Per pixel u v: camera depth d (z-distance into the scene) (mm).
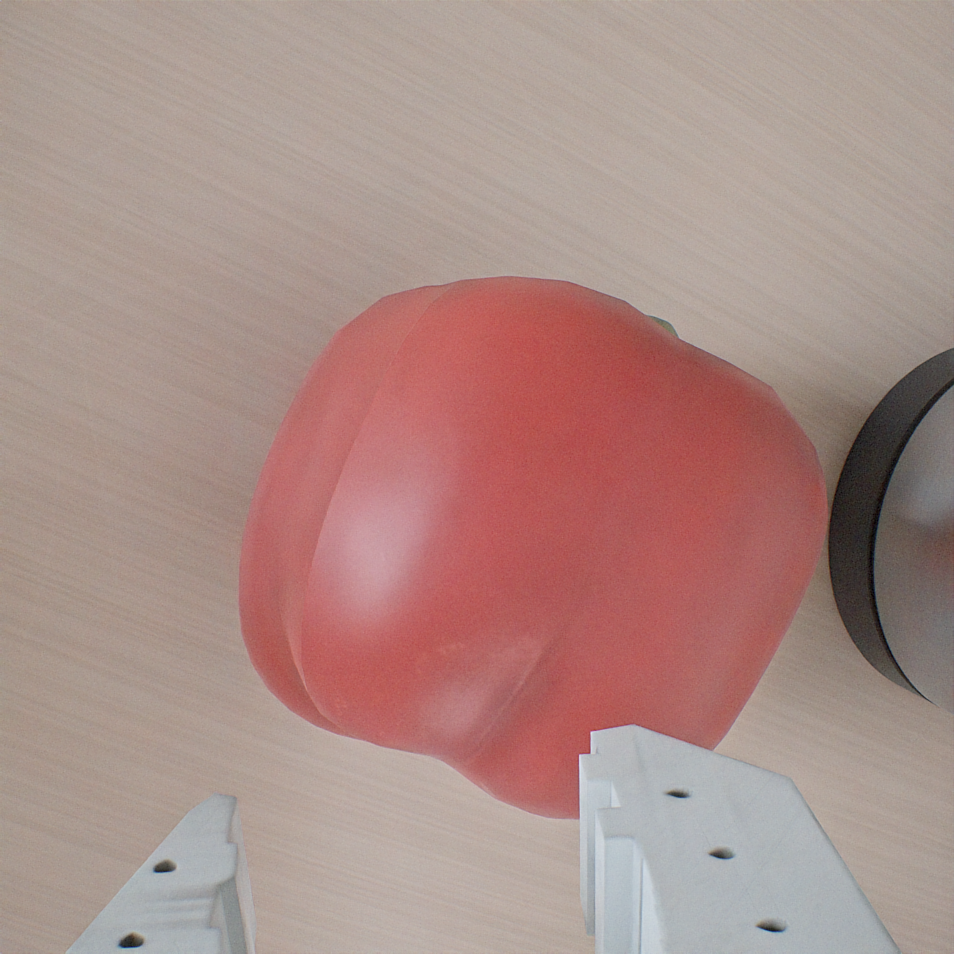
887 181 244
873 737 265
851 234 243
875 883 273
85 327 207
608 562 154
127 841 223
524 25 218
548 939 251
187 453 215
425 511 152
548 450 153
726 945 78
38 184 201
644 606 155
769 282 240
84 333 207
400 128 216
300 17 208
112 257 206
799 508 165
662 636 156
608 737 111
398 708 156
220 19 204
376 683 155
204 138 207
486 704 158
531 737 160
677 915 82
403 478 154
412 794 237
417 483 153
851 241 243
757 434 161
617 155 227
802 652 256
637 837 93
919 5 239
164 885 91
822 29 234
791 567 165
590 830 104
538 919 250
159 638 219
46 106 199
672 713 159
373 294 219
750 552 159
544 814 170
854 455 248
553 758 160
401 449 155
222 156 208
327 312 218
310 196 213
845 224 242
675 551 156
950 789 274
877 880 273
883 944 76
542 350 156
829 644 258
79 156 202
